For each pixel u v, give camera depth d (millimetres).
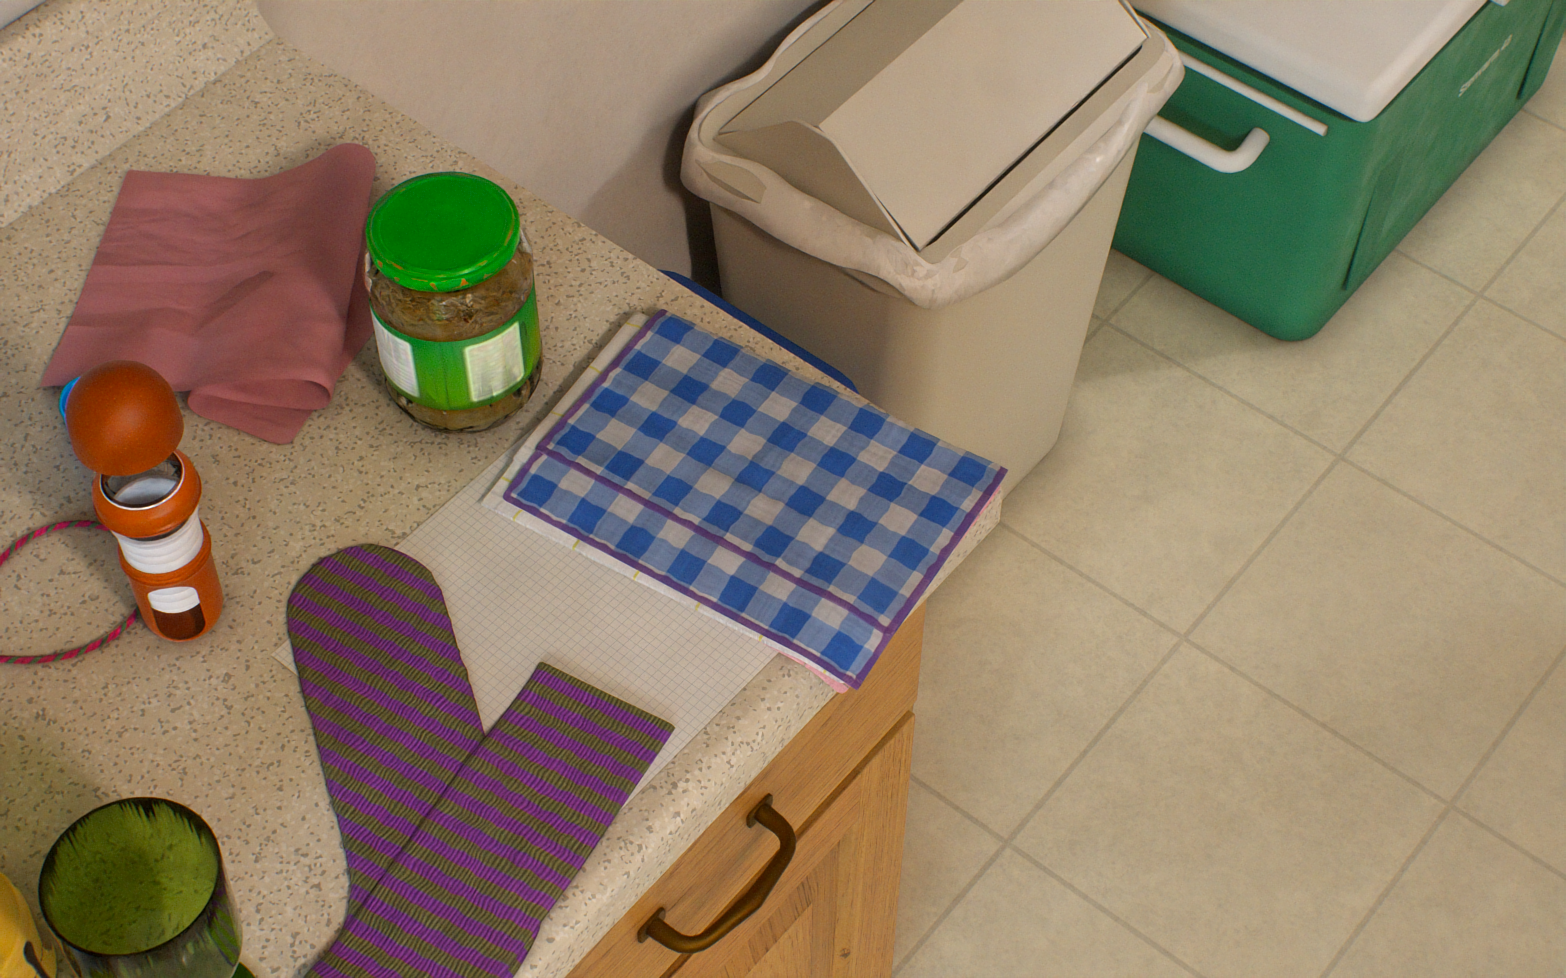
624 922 1314
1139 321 2680
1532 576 2459
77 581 1322
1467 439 2572
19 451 1380
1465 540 2488
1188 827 2276
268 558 1332
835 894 1625
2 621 1306
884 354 2097
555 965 1191
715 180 2069
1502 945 2198
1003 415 2354
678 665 1285
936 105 2037
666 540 1324
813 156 1999
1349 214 2498
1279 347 2655
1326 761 2322
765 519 1331
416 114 1832
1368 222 2564
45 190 1509
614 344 1415
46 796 1237
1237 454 2560
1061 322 2339
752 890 1353
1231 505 2517
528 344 1357
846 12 2183
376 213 1313
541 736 1253
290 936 1187
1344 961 2189
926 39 2050
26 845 1219
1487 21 2522
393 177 1519
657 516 1333
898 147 2009
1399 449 2564
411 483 1365
